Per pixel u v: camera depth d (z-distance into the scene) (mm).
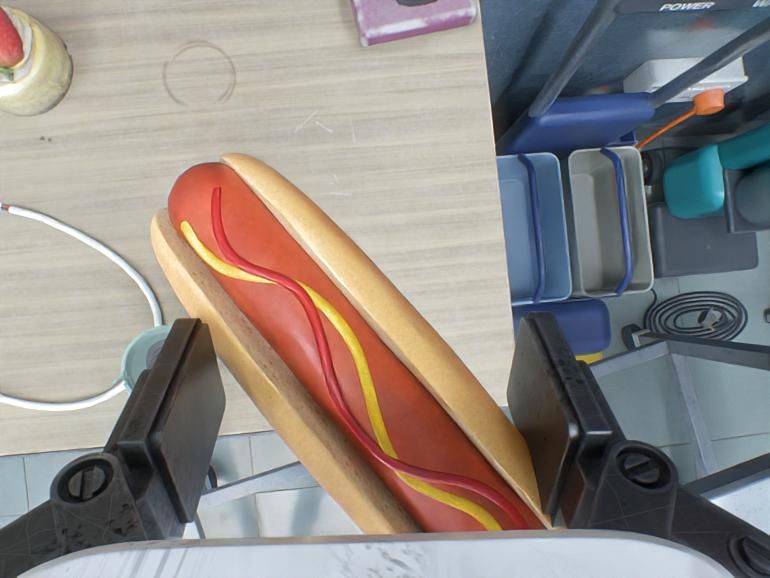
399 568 63
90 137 426
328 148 433
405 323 127
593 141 901
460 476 117
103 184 425
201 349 121
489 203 437
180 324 122
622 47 762
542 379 113
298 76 433
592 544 65
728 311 1305
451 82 438
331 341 125
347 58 435
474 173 437
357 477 122
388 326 125
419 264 434
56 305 422
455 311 434
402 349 123
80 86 426
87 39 427
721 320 1315
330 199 432
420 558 64
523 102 966
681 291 1313
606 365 1091
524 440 126
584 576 62
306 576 62
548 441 110
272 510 1261
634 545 65
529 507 120
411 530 121
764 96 1044
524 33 694
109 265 424
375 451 120
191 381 114
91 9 428
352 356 124
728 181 1071
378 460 122
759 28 576
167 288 425
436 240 435
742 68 822
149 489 95
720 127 1260
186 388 111
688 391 1097
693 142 1322
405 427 120
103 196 425
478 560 64
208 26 431
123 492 88
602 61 808
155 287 425
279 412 125
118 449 102
